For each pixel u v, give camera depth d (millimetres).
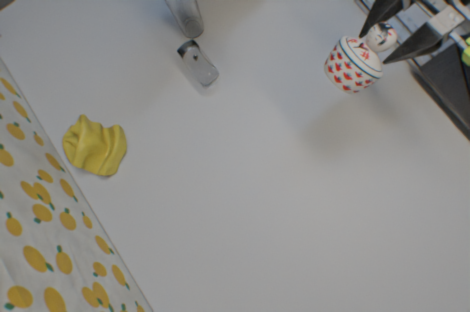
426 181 670
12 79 771
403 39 678
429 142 681
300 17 745
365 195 675
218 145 715
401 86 704
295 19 746
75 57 774
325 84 717
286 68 730
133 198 711
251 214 687
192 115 730
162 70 752
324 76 720
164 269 683
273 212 684
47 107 760
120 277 643
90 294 529
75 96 758
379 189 675
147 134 731
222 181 702
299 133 705
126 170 722
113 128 698
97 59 768
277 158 701
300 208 681
